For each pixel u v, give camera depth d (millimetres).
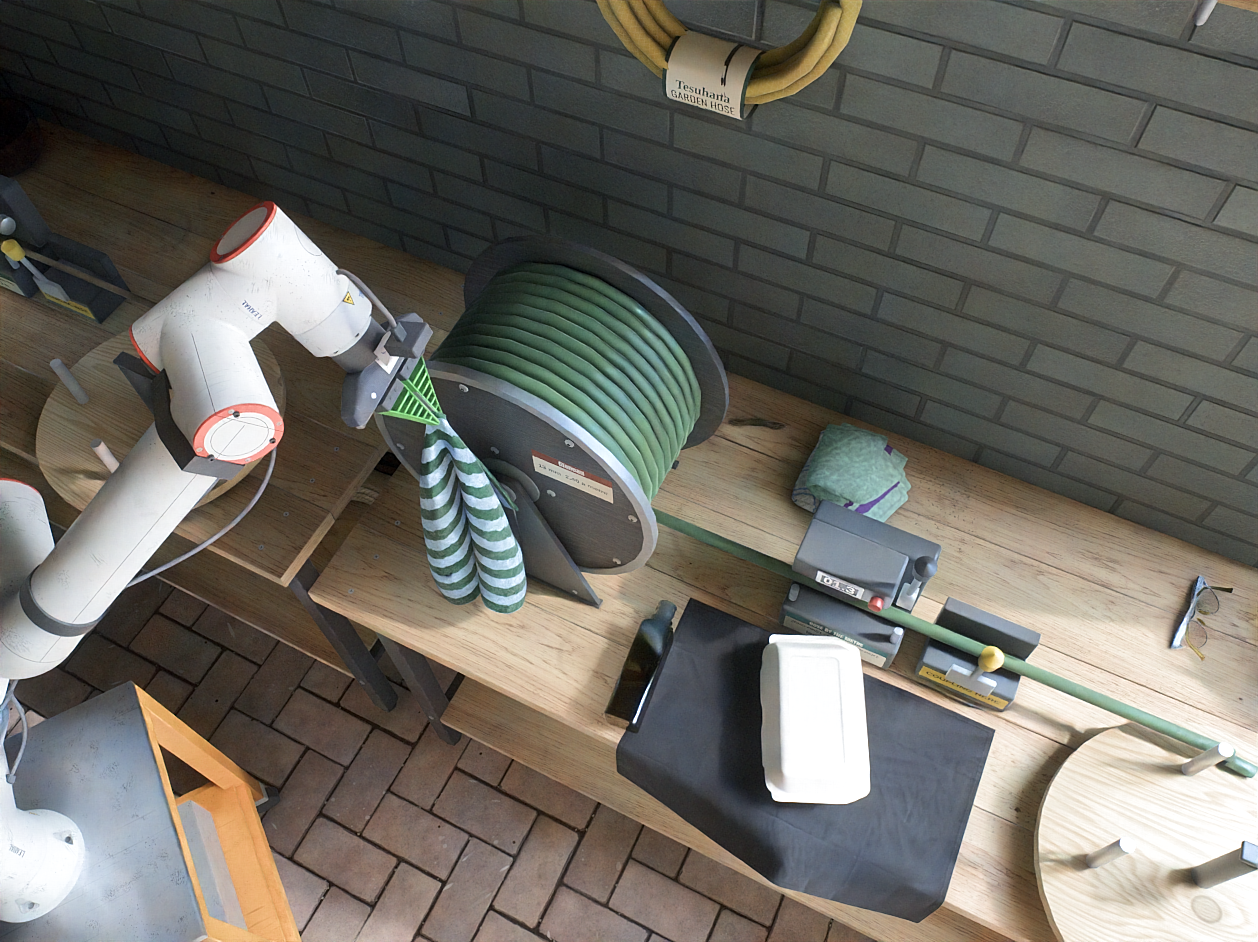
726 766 1343
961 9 1038
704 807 1337
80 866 1383
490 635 1451
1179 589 1474
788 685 1330
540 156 1508
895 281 1381
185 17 1629
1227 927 1178
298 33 1535
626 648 1438
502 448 1245
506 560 1296
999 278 1294
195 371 885
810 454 1614
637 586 1491
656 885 2007
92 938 1337
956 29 1058
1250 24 922
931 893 1251
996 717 1374
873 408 1618
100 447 1465
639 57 1123
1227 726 1361
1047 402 1429
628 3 1078
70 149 2051
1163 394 1320
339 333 973
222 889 1738
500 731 1981
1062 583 1483
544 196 1576
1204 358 1244
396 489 1589
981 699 1369
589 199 1534
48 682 2257
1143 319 1240
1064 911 1192
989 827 1295
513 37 1347
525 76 1393
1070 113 1073
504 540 1270
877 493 1513
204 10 1593
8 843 1252
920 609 1464
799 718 1307
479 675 1419
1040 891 1217
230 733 2189
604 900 1994
